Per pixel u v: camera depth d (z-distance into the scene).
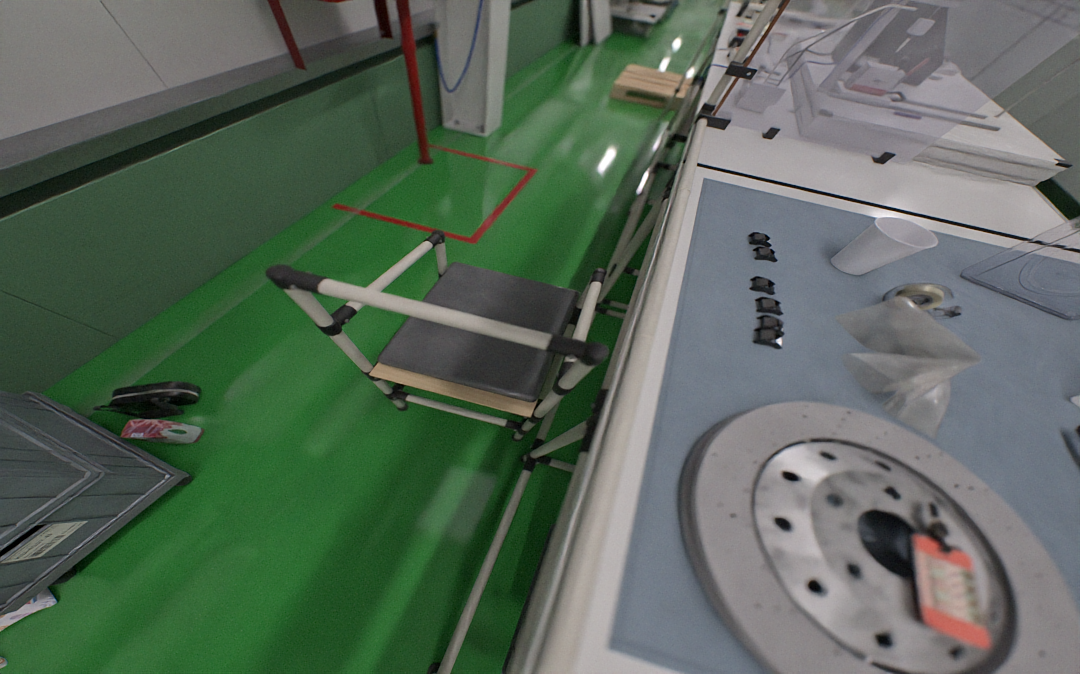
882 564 0.376
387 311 1.615
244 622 0.939
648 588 0.341
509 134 2.810
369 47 1.791
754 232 0.710
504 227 2.081
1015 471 0.460
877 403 0.503
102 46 1.082
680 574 0.351
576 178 2.506
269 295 1.600
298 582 1.000
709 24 6.103
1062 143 3.136
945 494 0.399
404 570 1.042
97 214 1.157
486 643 0.964
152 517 1.056
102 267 1.233
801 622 0.309
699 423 0.454
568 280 1.864
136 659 0.878
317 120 1.753
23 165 0.945
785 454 0.406
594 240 2.095
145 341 1.400
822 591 0.355
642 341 0.495
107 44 1.089
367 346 1.492
